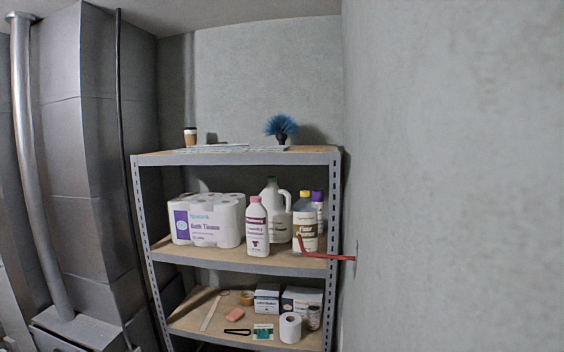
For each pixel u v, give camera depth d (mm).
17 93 800
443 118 145
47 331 1052
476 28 97
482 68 97
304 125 1283
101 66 939
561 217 57
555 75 57
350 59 785
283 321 1093
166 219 1476
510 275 78
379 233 351
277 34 1216
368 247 442
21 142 839
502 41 80
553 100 59
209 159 946
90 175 929
